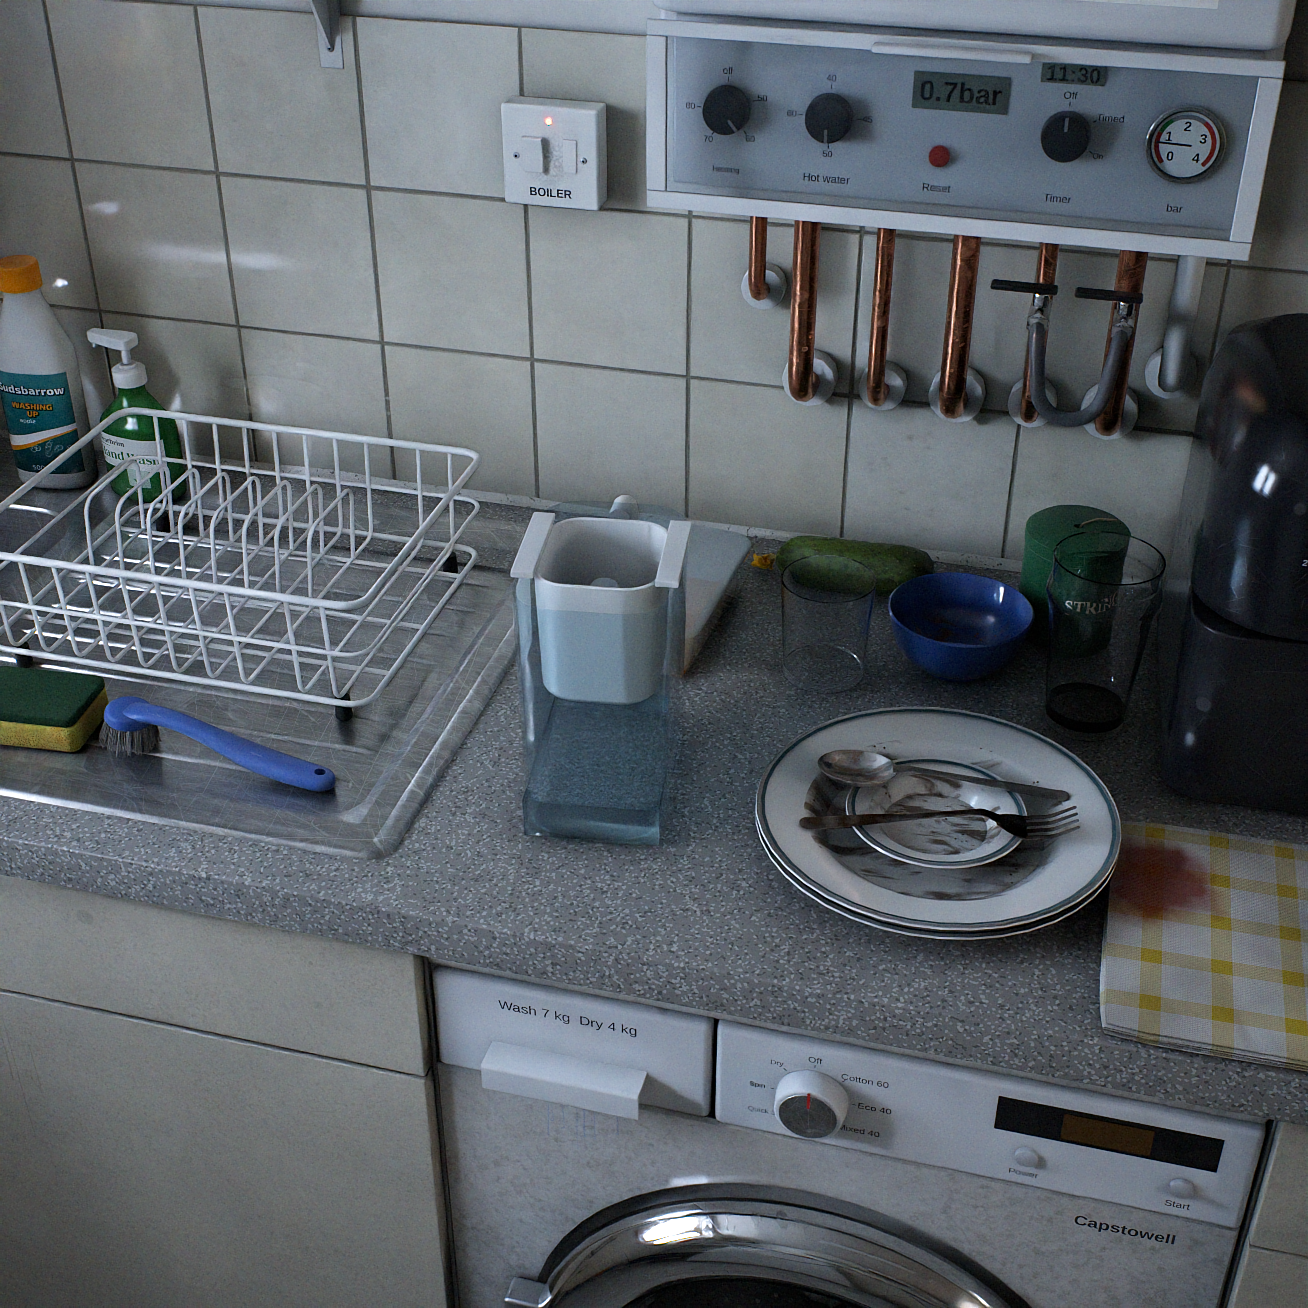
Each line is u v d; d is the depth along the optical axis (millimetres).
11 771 1362
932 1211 1301
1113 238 1151
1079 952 1196
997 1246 1302
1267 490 1173
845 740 1353
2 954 1409
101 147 1654
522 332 1639
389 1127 1395
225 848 1287
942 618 1521
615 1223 1381
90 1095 1476
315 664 1501
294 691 1466
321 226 1636
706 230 1540
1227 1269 1255
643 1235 1352
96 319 1756
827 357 1565
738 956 1192
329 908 1246
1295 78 1357
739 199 1203
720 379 1613
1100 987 1161
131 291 1729
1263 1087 1108
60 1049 1454
